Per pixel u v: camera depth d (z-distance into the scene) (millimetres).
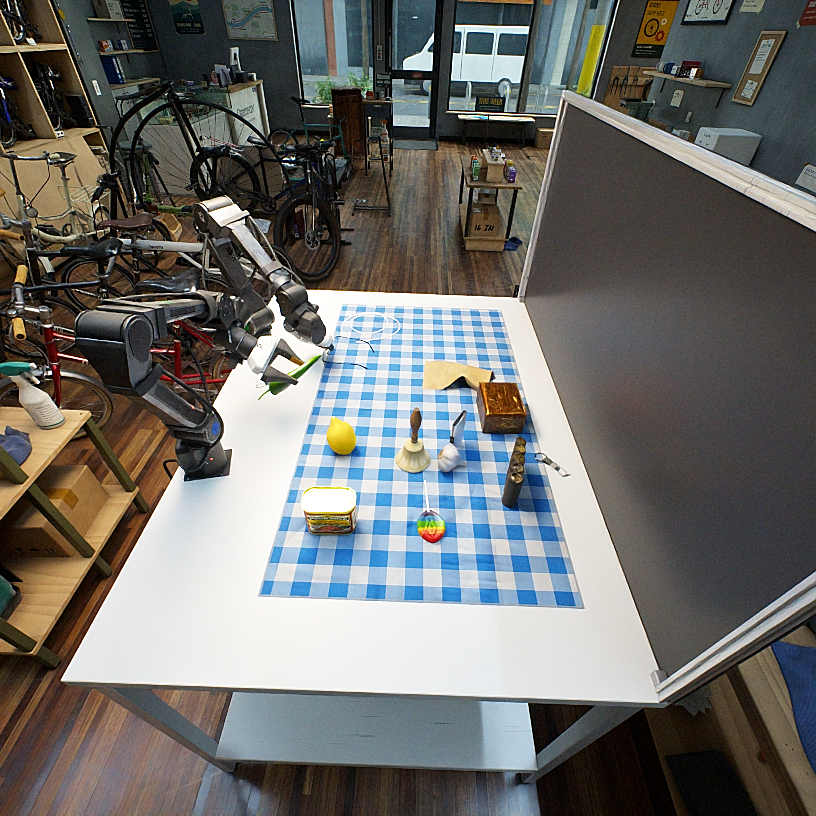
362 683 654
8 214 3319
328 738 1148
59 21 3972
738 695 728
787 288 474
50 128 3956
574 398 1071
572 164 1145
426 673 667
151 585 757
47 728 1328
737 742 1164
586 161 1051
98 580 1679
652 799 1245
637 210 801
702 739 1167
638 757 1317
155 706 830
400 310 1513
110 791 1224
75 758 1276
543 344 1336
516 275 3882
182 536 830
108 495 1780
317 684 651
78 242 3892
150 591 749
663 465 690
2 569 1384
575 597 762
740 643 496
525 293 1572
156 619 714
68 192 3426
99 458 2140
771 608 456
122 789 1228
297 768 1274
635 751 1328
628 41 7343
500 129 8264
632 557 773
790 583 457
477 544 835
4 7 3693
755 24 3331
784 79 3038
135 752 1291
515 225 4876
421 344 1355
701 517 598
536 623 728
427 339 1377
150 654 675
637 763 1306
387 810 1211
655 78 4749
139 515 1903
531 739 1159
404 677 662
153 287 1787
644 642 710
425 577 782
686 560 626
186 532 837
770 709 687
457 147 7969
